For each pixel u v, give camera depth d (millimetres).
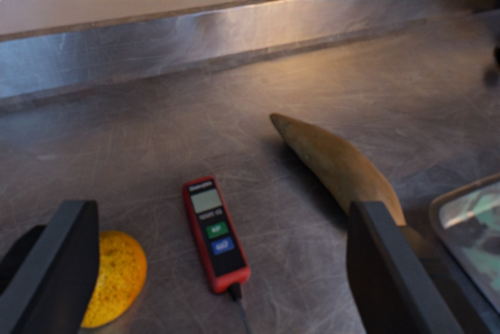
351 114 594
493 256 460
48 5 504
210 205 446
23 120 533
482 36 771
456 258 426
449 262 450
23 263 79
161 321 383
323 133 504
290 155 531
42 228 95
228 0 600
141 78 602
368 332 90
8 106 543
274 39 661
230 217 462
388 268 79
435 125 594
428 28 773
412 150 557
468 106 629
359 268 95
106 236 404
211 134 543
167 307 391
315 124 573
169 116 559
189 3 578
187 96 589
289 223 464
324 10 663
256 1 608
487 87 666
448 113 614
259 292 408
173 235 442
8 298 72
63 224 90
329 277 425
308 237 454
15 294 73
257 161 520
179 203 469
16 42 500
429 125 593
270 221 463
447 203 468
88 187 473
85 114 549
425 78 668
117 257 387
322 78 644
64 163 493
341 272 430
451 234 472
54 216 92
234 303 399
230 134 546
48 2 501
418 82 659
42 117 539
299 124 520
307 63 667
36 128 526
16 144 506
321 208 481
